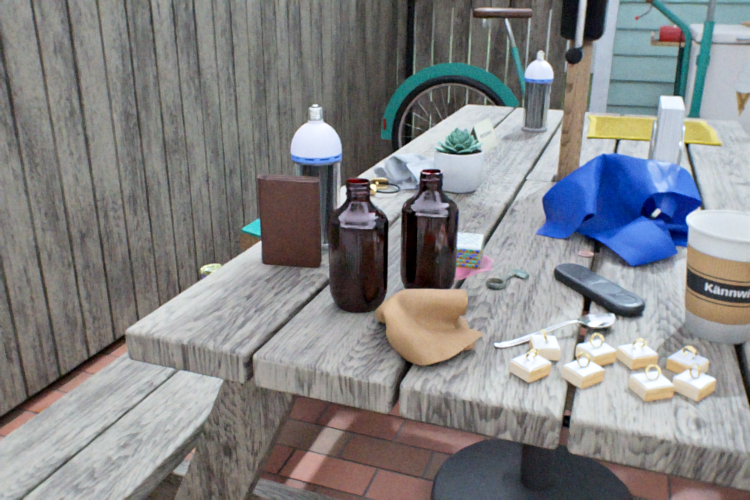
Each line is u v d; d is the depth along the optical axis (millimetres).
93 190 1995
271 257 852
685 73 2888
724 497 1561
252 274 830
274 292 781
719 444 525
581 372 598
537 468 1431
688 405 574
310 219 827
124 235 2138
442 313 661
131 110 2096
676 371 621
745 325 664
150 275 2285
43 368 1893
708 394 590
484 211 1066
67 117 1861
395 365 632
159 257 2318
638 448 544
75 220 1936
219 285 799
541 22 4008
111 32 1975
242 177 2761
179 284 2452
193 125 2405
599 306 751
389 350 658
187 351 674
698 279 666
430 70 3502
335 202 906
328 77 3418
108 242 2074
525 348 663
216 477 930
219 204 2627
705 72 2778
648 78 3897
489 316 727
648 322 716
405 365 645
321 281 813
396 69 4377
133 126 2114
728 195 1154
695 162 1372
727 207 1091
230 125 2629
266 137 2905
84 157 1938
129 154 2113
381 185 1185
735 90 2804
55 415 1083
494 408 577
